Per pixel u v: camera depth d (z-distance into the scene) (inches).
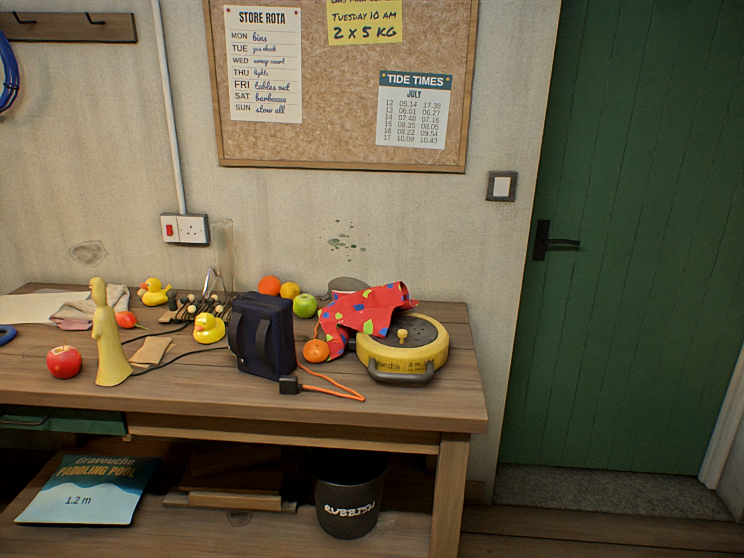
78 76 61.42
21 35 59.38
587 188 70.59
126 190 66.49
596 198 70.91
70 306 63.35
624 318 77.46
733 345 77.74
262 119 61.22
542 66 56.96
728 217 70.48
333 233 66.49
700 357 78.95
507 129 59.82
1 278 73.12
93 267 71.24
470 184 62.63
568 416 85.02
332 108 60.11
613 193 70.46
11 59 59.10
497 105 58.90
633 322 77.60
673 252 72.96
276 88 59.73
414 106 59.27
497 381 73.10
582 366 81.20
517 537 76.35
